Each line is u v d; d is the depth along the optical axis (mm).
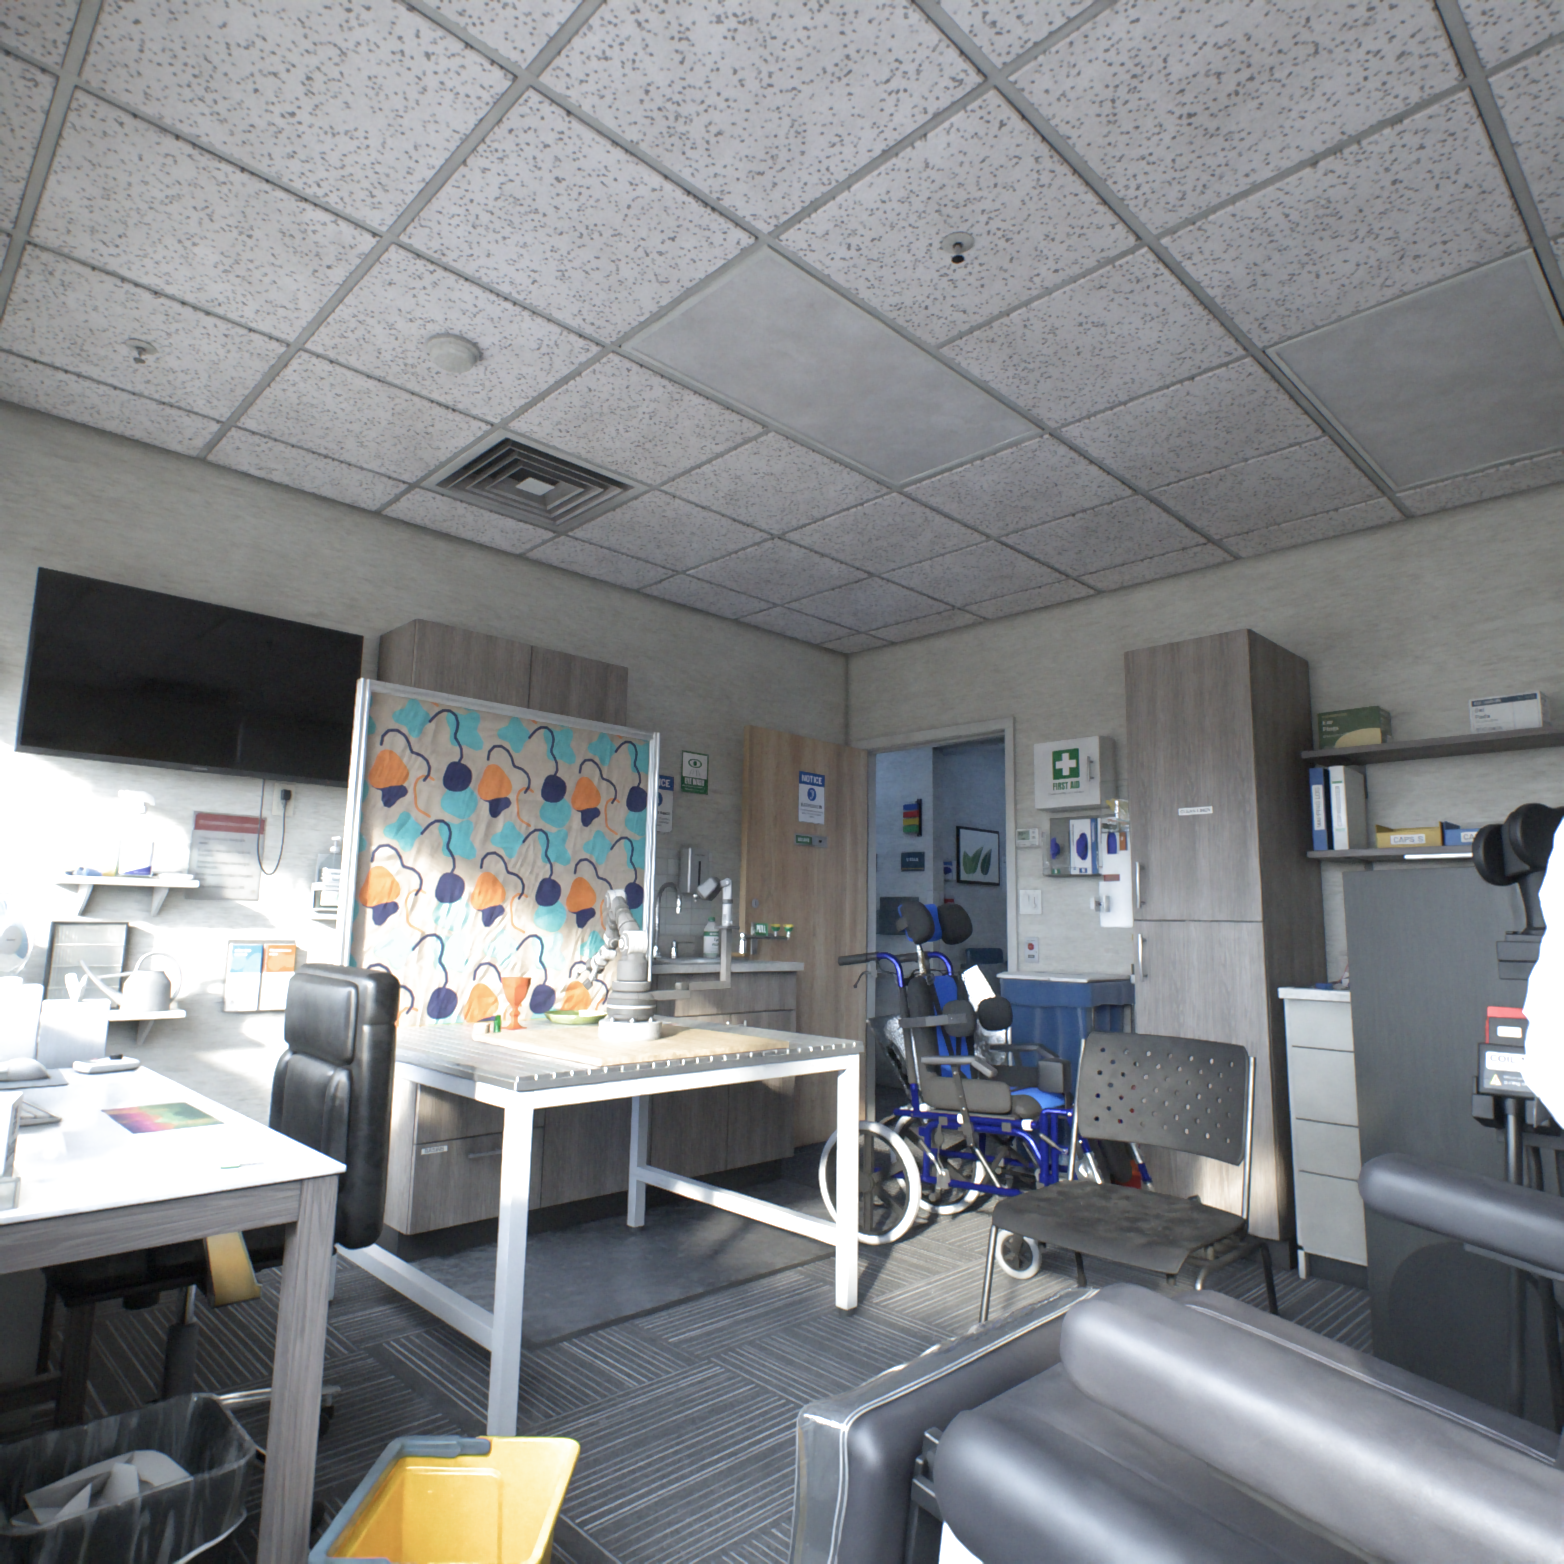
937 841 6743
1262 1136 3228
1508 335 2550
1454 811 3459
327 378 2852
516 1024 3024
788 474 3399
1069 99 1844
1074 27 1706
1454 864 3441
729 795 4931
